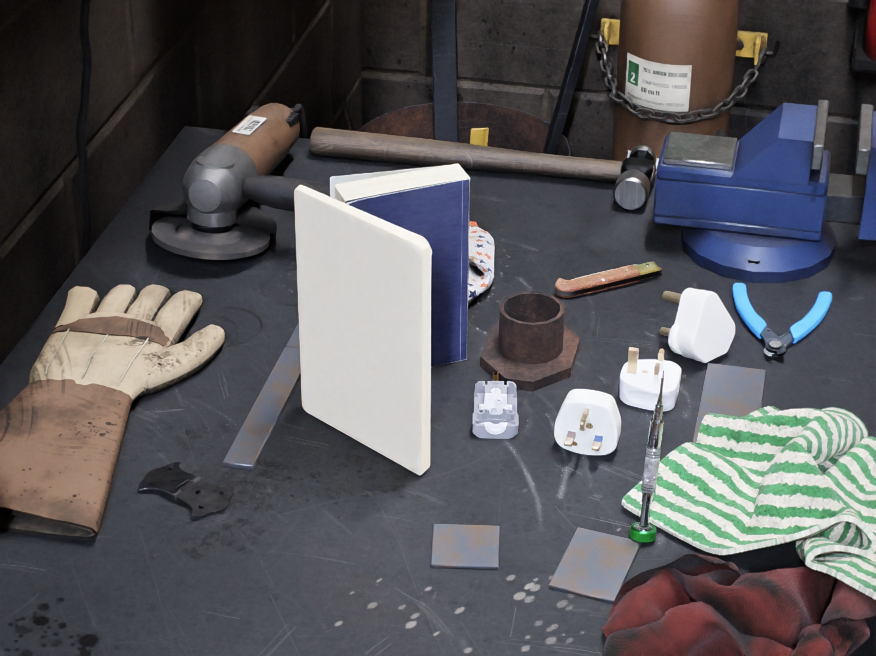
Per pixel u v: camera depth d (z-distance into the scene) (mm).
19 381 1668
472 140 2746
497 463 1568
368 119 3235
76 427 1565
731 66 2908
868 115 1816
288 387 1654
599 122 3145
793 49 3010
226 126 2492
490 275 1791
